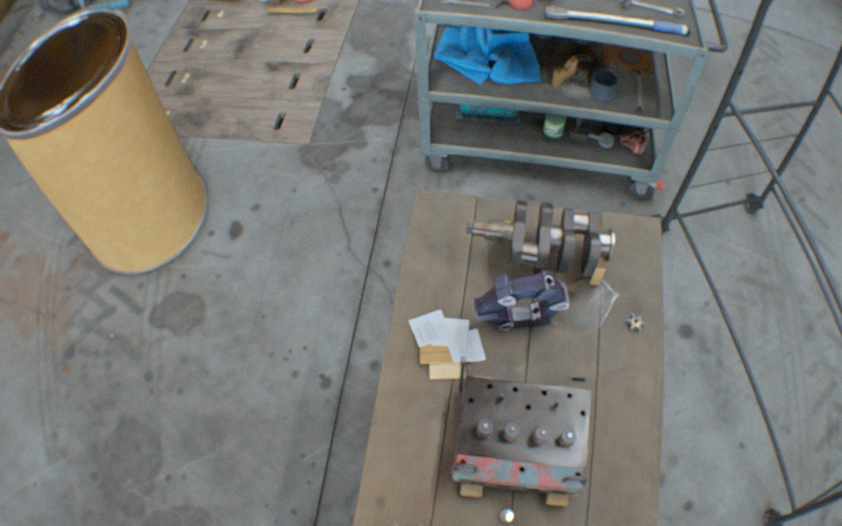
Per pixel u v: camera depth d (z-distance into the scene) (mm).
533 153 2326
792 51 2909
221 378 2143
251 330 2228
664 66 2164
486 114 2405
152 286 2327
